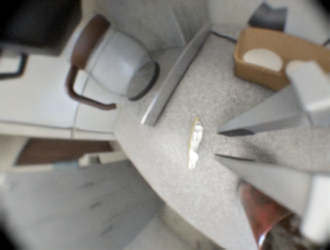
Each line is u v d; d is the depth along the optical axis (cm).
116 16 9.5
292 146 6.5
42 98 10.4
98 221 40.9
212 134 14.4
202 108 16.0
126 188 95.4
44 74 8.6
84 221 33.3
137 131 24.9
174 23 9.5
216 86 15.0
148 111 17.0
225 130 6.7
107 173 98.2
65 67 12.4
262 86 10.1
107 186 80.9
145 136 22.8
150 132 22.0
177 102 19.2
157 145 20.3
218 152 13.3
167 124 19.7
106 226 41.0
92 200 54.5
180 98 18.9
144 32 13.8
